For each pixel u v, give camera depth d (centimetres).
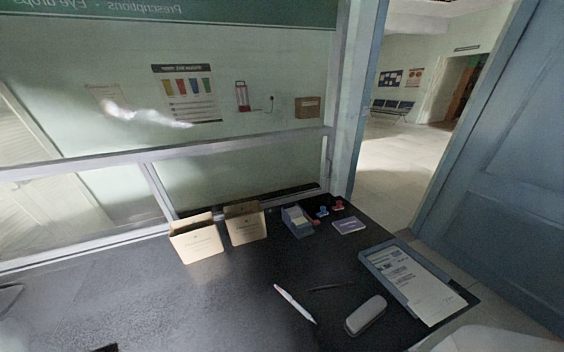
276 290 55.0
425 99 555.6
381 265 59.3
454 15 434.3
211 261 65.0
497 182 112.5
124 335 46.5
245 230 68.3
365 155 367.8
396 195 238.6
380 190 250.8
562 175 90.5
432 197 153.5
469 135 122.3
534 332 107.7
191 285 57.4
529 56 90.6
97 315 50.9
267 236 74.5
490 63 108.4
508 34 96.6
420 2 348.9
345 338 44.1
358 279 57.0
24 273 63.7
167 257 67.3
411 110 595.6
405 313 48.3
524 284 113.1
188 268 62.9
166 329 47.2
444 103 584.2
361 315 44.4
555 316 104.1
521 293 115.0
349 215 84.0
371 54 66.1
